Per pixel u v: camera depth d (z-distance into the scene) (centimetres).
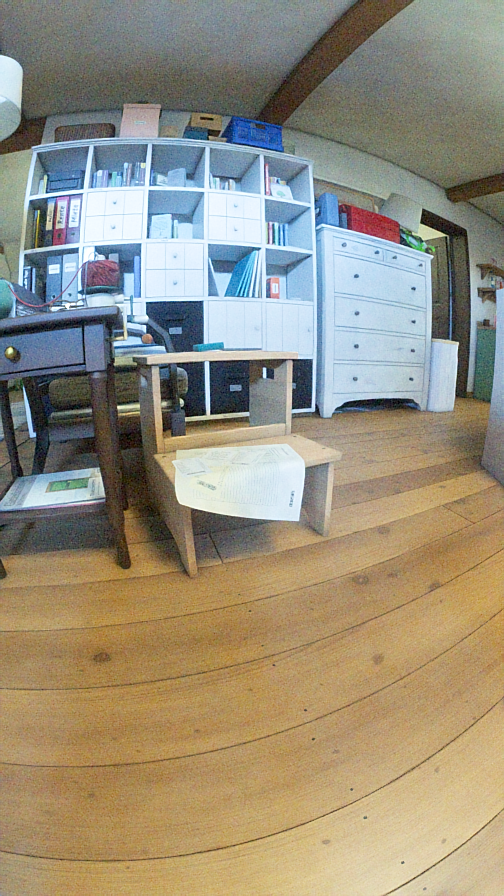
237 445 83.6
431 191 250.0
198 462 71.3
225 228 169.9
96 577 65.9
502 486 105.7
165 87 132.4
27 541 76.4
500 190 200.6
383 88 122.5
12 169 187.9
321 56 94.0
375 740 30.4
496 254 303.0
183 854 15.5
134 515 94.4
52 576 64.2
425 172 230.7
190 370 189.4
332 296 196.9
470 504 94.6
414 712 33.5
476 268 295.9
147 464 94.7
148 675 42.8
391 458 140.7
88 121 145.8
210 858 15.3
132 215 150.9
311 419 215.1
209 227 166.9
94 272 56.3
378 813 19.5
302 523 90.6
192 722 35.1
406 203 197.9
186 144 144.1
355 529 86.2
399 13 49.5
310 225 186.3
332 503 101.7
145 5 52.6
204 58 105.8
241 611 58.5
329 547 78.8
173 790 24.3
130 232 153.9
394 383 232.2
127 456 146.2
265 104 160.2
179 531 69.1
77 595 59.4
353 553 75.6
